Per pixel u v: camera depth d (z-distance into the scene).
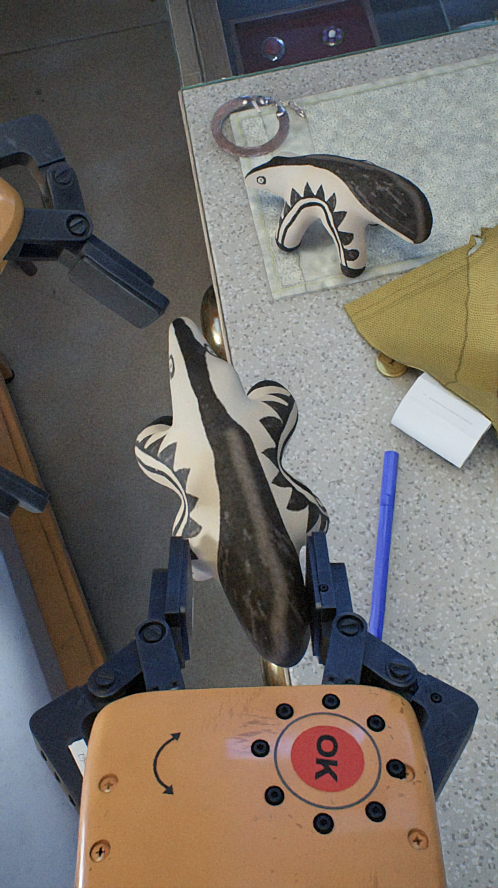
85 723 0.248
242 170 0.648
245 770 0.213
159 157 1.802
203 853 0.195
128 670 0.258
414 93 0.658
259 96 0.668
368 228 0.618
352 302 0.599
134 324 0.332
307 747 0.219
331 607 0.267
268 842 0.197
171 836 0.199
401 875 0.192
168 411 1.587
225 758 0.216
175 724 0.227
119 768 0.217
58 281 1.714
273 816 0.202
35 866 1.100
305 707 0.231
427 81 0.661
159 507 1.521
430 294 0.595
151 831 0.201
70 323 1.676
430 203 0.621
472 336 0.580
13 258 0.311
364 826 0.201
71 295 1.699
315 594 0.274
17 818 1.123
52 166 0.302
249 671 1.404
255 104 0.667
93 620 1.459
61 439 1.587
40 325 1.681
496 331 0.571
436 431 0.523
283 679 0.604
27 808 1.126
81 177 1.802
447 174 0.629
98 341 1.655
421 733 0.229
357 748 0.219
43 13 1.982
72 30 1.955
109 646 1.440
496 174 0.625
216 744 0.220
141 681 0.260
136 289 0.303
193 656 1.421
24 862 1.103
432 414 0.522
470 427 0.514
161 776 0.213
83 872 0.197
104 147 1.825
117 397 1.608
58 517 1.532
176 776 0.213
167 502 1.523
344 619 0.269
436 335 0.583
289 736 0.222
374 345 0.580
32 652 1.199
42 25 1.969
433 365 0.572
